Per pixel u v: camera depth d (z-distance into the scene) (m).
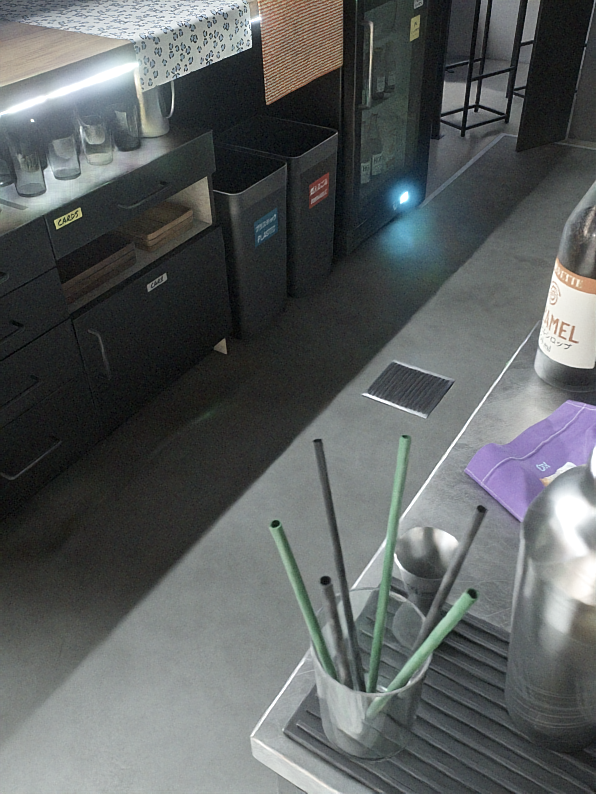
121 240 1.840
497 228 2.905
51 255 1.558
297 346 2.320
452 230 2.904
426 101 2.823
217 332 2.177
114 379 1.855
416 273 2.652
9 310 1.512
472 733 0.486
